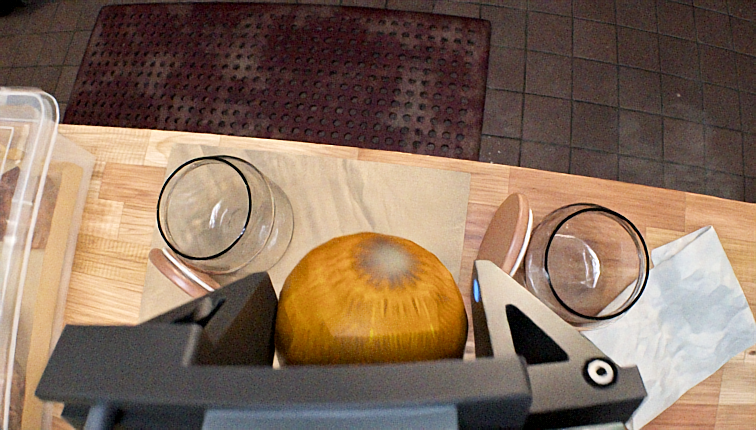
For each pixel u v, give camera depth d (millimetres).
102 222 501
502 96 1430
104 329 81
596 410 91
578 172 1373
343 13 1509
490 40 1464
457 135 1422
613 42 1431
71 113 1547
